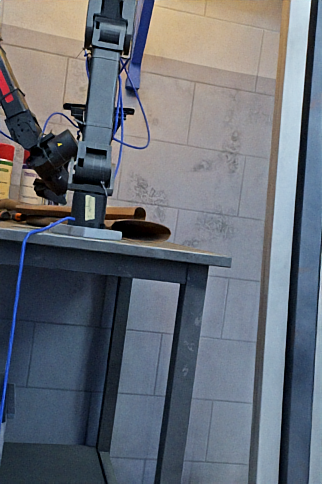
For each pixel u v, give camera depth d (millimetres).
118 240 1044
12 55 1734
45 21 1749
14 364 1781
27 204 1282
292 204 1057
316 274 1042
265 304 1036
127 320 1845
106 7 1122
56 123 1770
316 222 1052
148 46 1815
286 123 1069
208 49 1855
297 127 1073
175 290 1873
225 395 1925
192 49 1844
